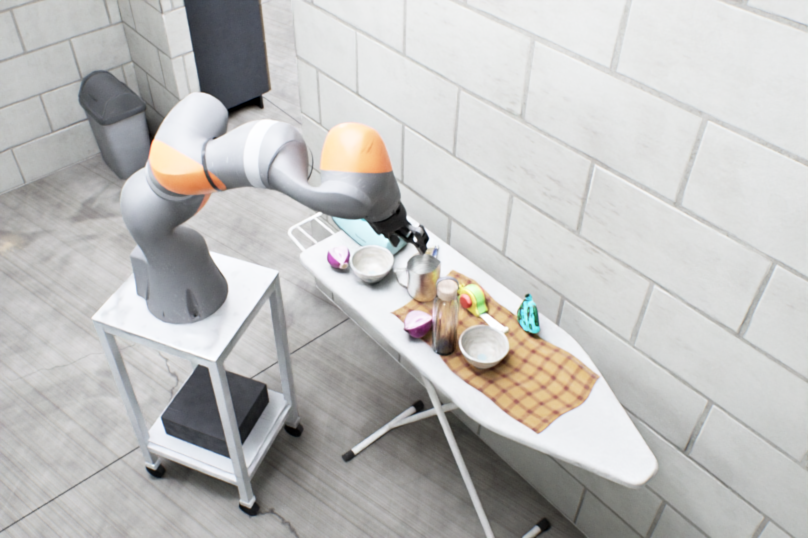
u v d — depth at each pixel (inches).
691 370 71.21
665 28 57.91
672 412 75.73
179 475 106.72
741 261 61.56
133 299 86.97
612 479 66.91
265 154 56.82
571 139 70.56
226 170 58.69
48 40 146.34
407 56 84.83
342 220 90.77
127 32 154.80
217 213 149.85
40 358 123.24
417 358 76.74
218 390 83.71
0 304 132.58
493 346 75.99
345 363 120.97
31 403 116.60
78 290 134.71
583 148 69.87
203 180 59.57
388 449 109.05
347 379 118.58
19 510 103.32
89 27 150.23
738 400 68.27
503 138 77.99
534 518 100.69
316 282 133.19
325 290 131.59
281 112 176.98
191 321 83.79
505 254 86.33
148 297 86.23
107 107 146.04
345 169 53.84
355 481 105.37
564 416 71.14
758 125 55.38
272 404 104.80
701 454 75.05
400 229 61.64
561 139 71.57
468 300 79.89
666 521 84.17
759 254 60.05
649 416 78.72
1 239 145.55
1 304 132.58
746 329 64.20
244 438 99.96
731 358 66.80
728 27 53.95
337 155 54.10
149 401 116.35
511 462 106.03
